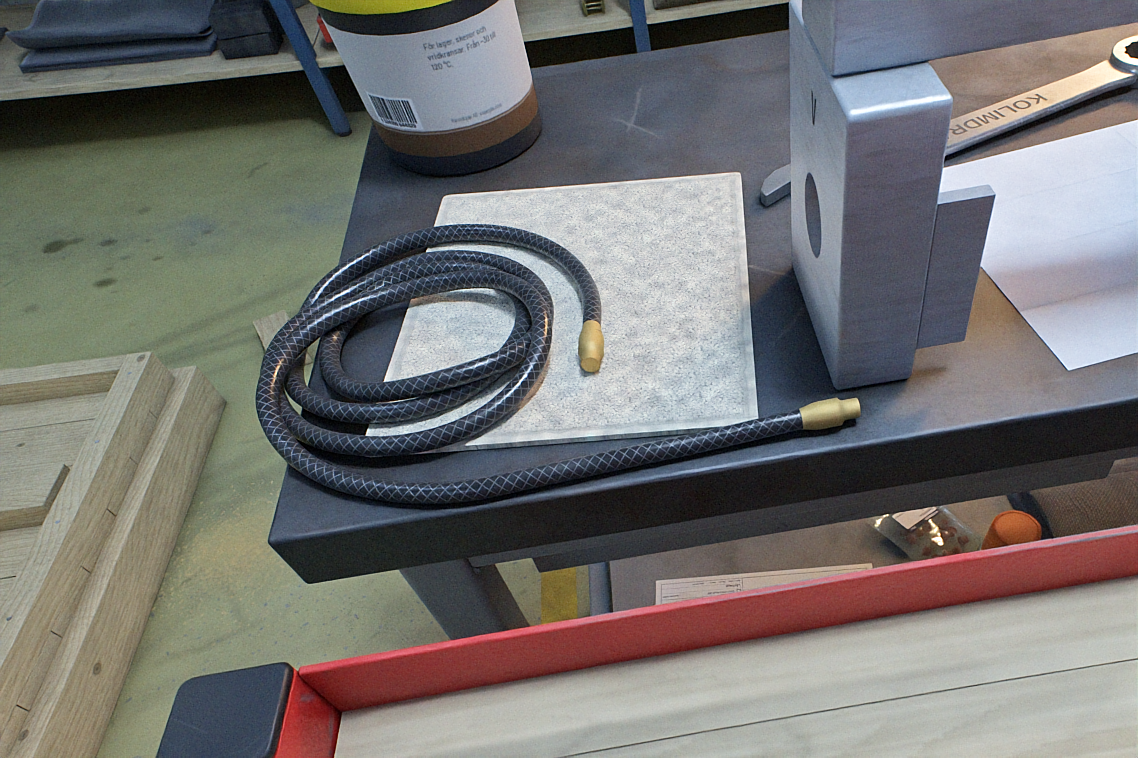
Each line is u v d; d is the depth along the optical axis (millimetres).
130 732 1231
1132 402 401
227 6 2218
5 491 1331
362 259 512
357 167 2263
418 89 539
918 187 333
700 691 234
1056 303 448
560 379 438
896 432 399
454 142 569
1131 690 224
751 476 402
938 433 398
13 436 1481
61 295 1968
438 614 501
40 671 1179
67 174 2337
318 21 2183
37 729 1134
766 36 694
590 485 394
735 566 1084
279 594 1368
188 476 1522
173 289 1955
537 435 412
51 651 1202
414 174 596
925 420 402
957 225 352
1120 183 514
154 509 1416
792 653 239
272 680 216
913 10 308
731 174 555
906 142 317
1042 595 245
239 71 2228
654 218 529
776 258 498
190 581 1400
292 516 396
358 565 411
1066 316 441
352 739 234
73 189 2282
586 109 639
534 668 237
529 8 2345
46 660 1192
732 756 221
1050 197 511
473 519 396
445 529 399
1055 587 245
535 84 673
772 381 429
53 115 2573
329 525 391
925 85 313
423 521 392
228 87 2632
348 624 1318
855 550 1085
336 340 467
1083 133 555
